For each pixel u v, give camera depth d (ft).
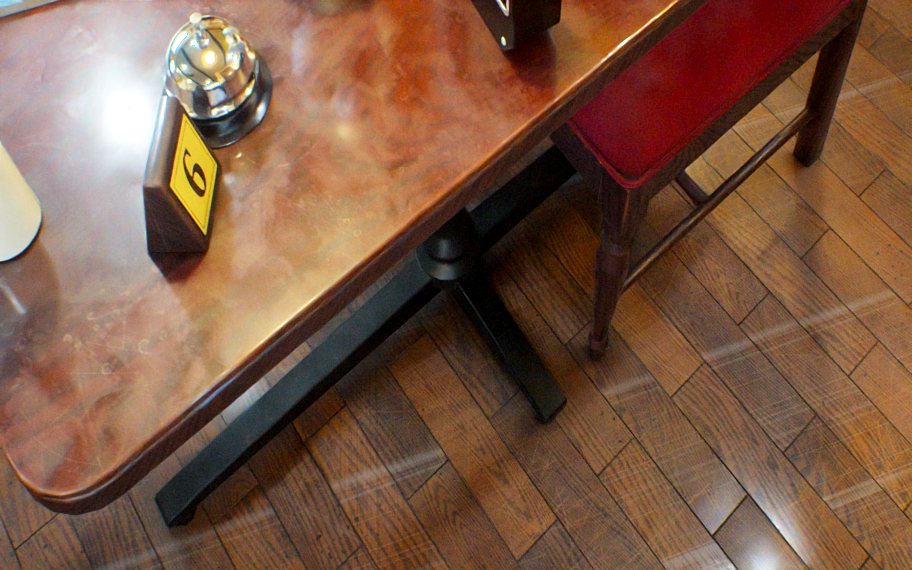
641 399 4.113
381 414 4.087
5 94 2.136
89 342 1.832
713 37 3.293
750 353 4.217
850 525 3.843
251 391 4.143
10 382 1.792
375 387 4.148
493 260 4.459
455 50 2.191
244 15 2.249
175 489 3.786
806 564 3.768
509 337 4.065
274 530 3.846
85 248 1.936
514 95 2.124
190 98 2.000
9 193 1.845
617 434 4.036
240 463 3.868
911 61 5.042
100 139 2.072
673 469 3.960
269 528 3.850
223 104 2.018
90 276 1.904
